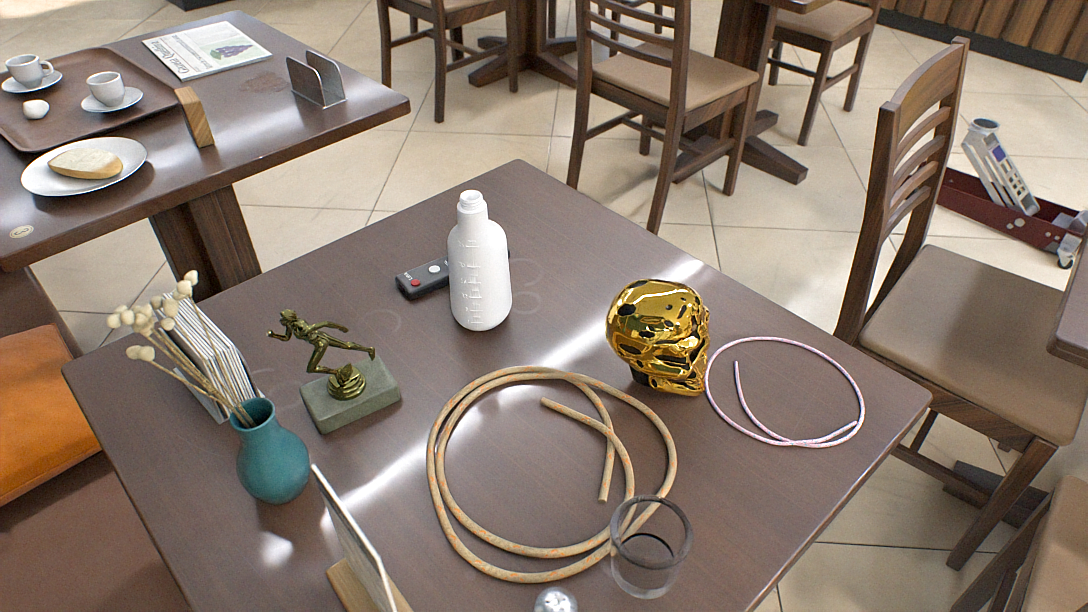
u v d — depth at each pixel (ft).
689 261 3.412
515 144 9.308
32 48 11.832
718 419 2.675
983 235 7.800
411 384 2.804
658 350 2.517
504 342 2.986
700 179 8.662
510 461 2.527
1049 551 3.290
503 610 2.116
